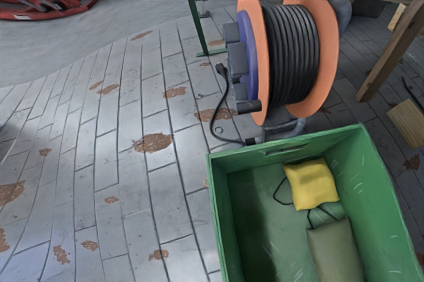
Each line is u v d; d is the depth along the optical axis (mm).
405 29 248
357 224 280
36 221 309
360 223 271
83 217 322
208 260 299
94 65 577
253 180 358
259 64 203
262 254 294
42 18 899
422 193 341
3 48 709
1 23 860
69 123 447
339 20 174
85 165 383
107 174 373
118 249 298
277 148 245
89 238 302
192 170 380
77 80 543
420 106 457
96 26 769
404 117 389
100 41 669
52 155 394
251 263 287
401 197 341
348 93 482
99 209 334
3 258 277
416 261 151
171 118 444
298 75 232
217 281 281
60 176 365
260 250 297
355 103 465
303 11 203
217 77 509
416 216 317
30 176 362
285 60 211
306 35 200
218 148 404
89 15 883
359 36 639
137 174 375
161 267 289
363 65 546
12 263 272
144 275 279
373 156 222
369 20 731
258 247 300
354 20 712
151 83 506
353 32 651
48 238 293
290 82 236
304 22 197
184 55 564
